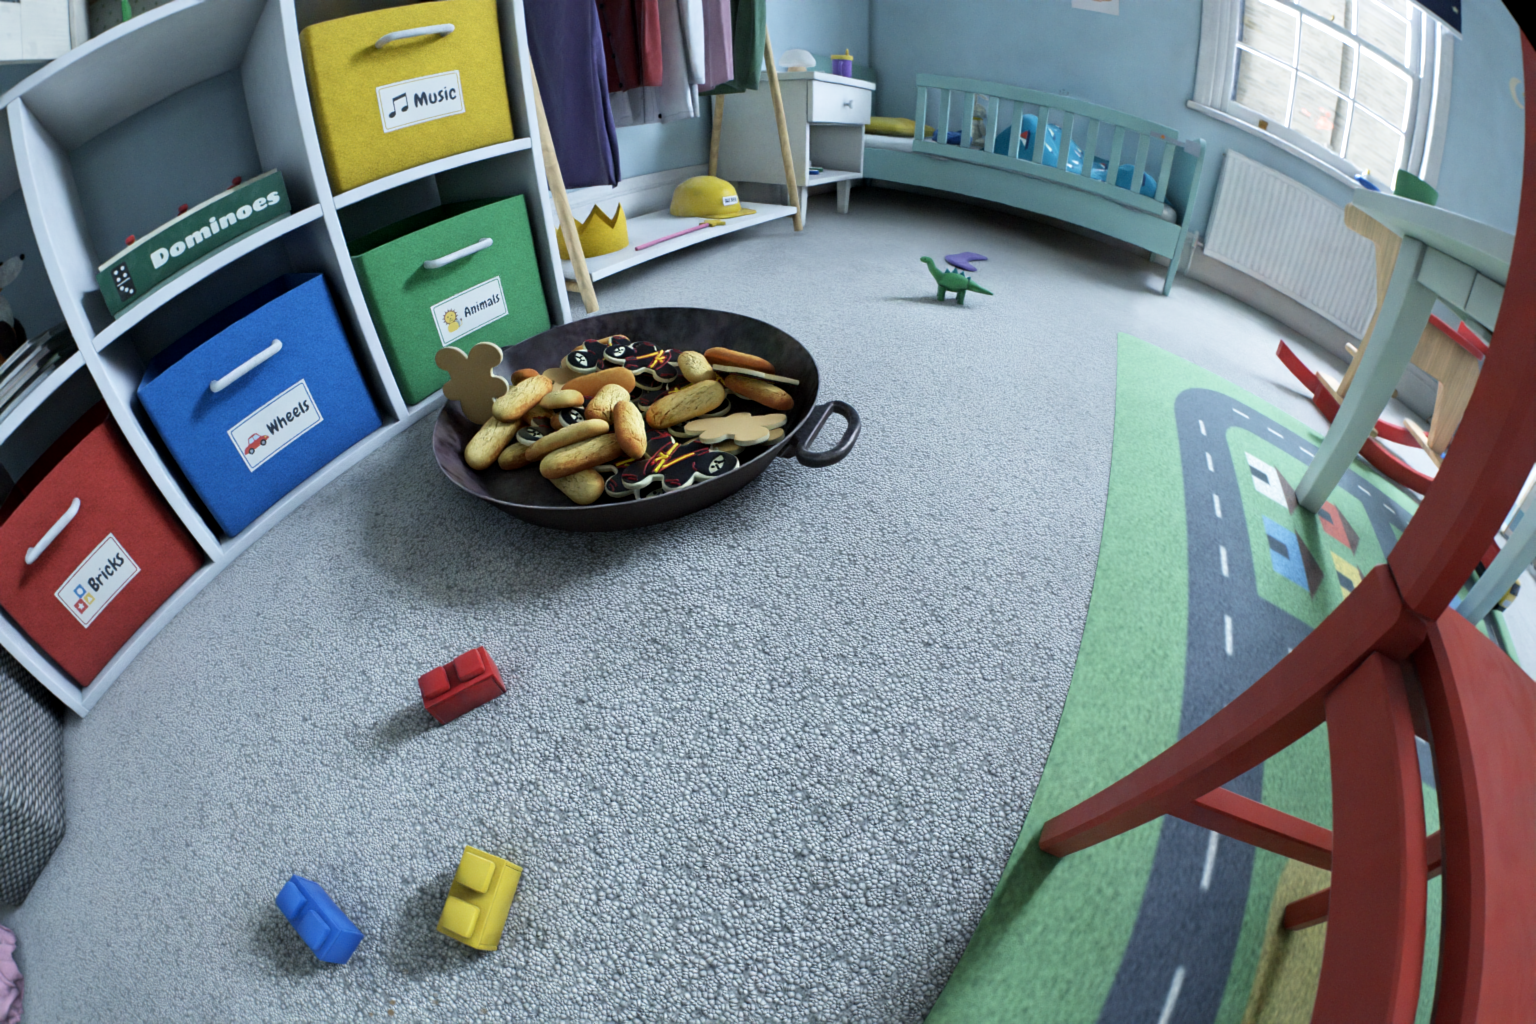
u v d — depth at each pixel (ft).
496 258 2.298
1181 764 0.570
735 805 1.079
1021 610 1.408
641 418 1.863
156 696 1.164
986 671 1.279
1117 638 1.292
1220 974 0.587
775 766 1.141
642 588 1.523
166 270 1.000
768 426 1.841
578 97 2.382
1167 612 1.334
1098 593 1.422
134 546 1.230
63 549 0.902
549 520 1.574
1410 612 0.229
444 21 1.312
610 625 1.433
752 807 1.074
